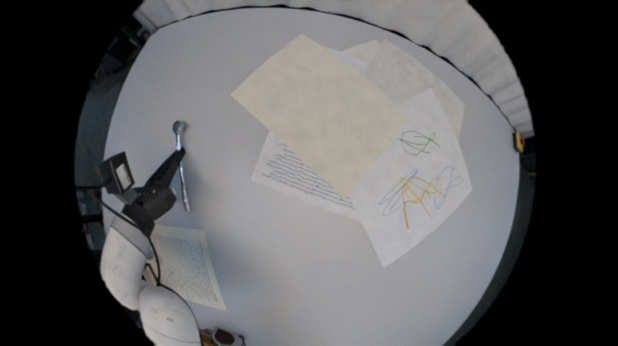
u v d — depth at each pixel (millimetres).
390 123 318
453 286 301
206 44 331
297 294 305
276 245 310
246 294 305
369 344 294
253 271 308
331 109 319
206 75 326
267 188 315
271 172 316
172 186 315
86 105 1164
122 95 328
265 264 308
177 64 329
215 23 335
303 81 320
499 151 320
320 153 315
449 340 940
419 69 327
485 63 221
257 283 306
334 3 296
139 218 156
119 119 324
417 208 312
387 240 310
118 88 1136
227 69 326
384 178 314
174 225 311
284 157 317
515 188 314
